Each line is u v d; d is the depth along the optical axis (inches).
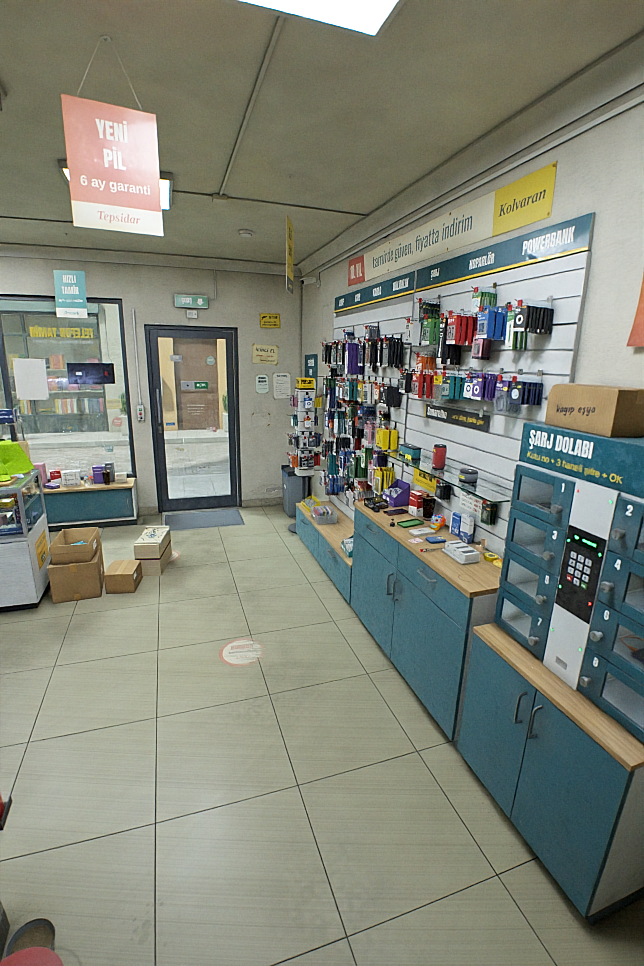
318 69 62.41
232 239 157.39
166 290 187.02
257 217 132.02
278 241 159.14
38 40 55.86
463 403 96.38
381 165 94.27
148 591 141.03
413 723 91.64
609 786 51.10
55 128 79.31
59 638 115.84
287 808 73.06
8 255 165.76
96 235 153.08
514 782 66.96
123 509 192.59
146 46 57.60
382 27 51.59
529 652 68.10
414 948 54.66
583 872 55.06
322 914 58.28
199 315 193.72
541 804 61.74
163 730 88.09
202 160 93.37
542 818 61.65
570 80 61.76
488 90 66.00
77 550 131.36
